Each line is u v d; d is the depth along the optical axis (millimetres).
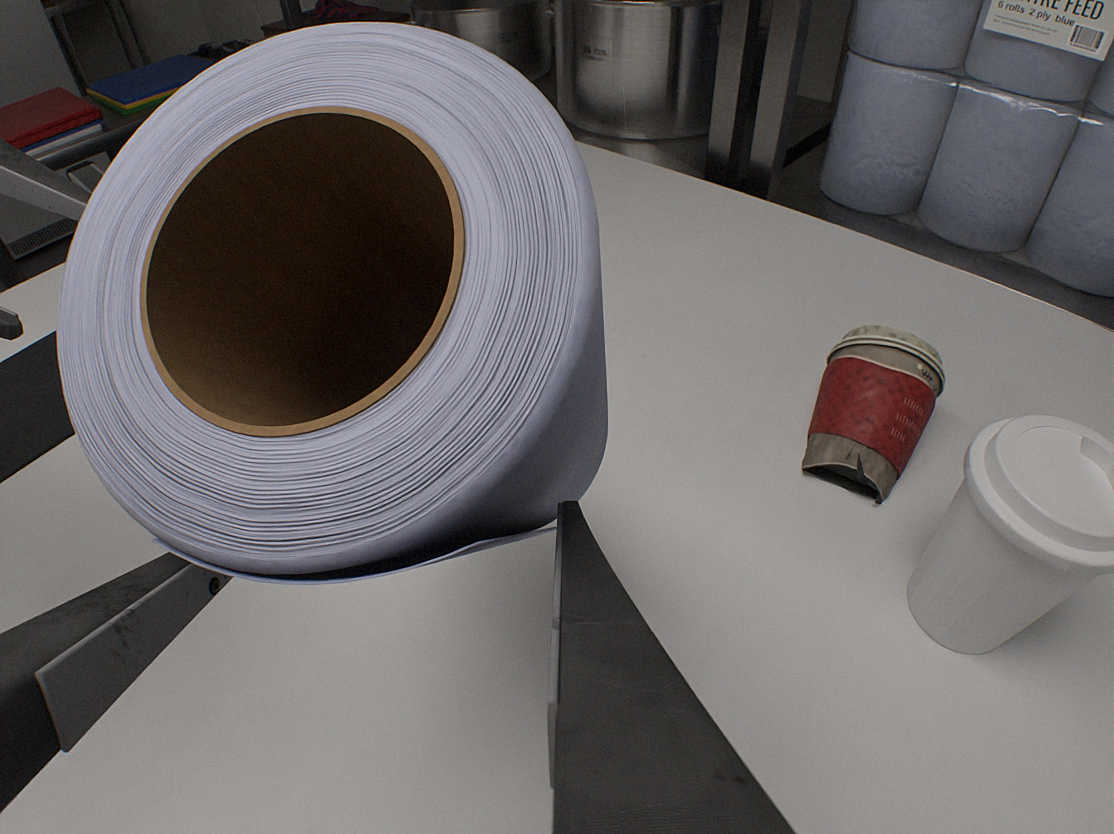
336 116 103
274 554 89
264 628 370
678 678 71
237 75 106
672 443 472
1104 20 505
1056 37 543
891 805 281
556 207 95
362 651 358
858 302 599
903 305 593
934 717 311
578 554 110
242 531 90
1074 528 240
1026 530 253
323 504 89
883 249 674
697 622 364
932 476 435
